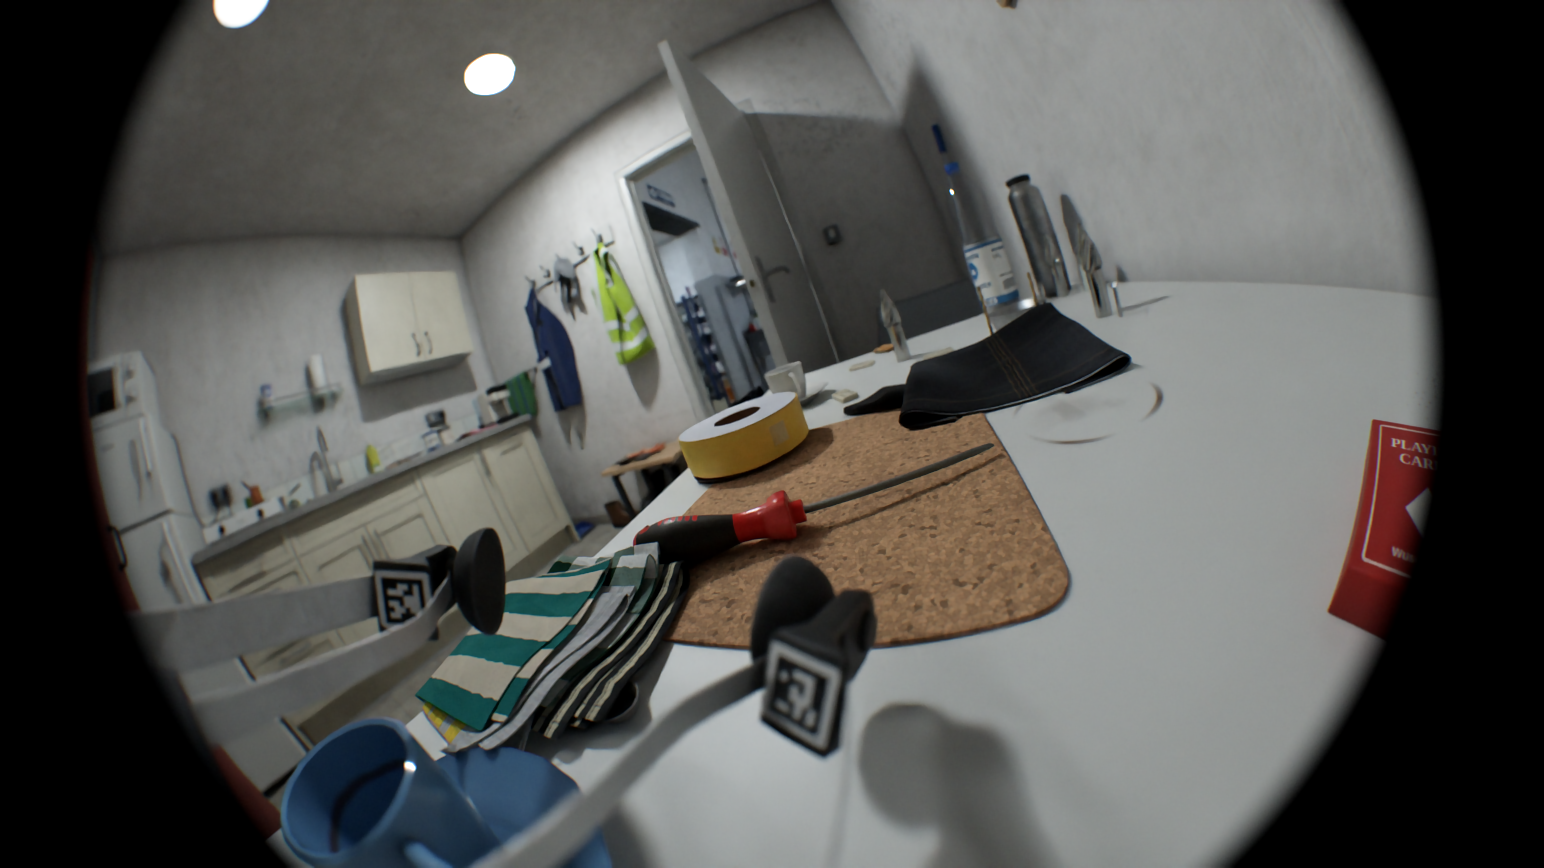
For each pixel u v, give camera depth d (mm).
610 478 2380
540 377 2409
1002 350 378
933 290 1178
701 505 320
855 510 223
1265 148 105
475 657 134
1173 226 312
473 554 92
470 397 2319
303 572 635
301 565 646
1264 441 70
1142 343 242
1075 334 295
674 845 50
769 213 1536
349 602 50
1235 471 76
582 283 2187
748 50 1689
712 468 358
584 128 2018
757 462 351
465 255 2478
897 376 532
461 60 1028
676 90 1089
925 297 1192
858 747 76
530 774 67
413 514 1274
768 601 84
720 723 100
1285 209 106
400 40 711
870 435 340
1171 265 343
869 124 1621
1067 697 59
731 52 1713
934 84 964
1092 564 99
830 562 180
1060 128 494
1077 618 82
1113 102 324
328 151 883
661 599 182
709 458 357
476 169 1837
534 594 198
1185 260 308
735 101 1765
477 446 1773
